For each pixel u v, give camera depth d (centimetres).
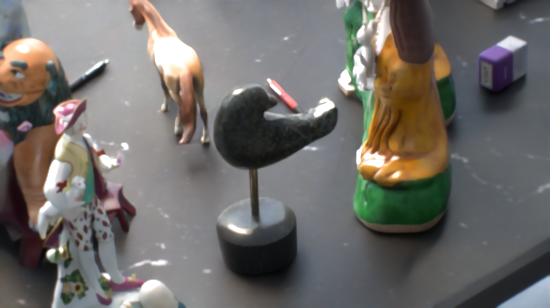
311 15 244.4
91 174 177.6
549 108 217.5
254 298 187.6
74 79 233.4
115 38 242.8
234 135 182.6
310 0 248.5
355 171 208.1
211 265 193.5
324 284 188.8
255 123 183.0
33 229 195.3
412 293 186.2
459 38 235.2
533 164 206.5
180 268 193.4
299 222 199.6
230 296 188.2
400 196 193.7
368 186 196.1
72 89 230.3
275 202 193.8
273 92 226.2
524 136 212.2
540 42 232.6
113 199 200.0
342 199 203.1
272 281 190.0
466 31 236.8
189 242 197.7
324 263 192.2
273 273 191.3
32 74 182.7
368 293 186.8
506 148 210.1
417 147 194.2
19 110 189.6
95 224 181.2
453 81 215.5
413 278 188.5
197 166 211.8
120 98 227.9
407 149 194.1
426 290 186.5
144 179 210.1
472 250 192.2
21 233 196.5
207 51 237.4
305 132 187.2
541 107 217.8
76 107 172.4
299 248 195.1
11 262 196.9
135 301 185.9
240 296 188.1
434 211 194.8
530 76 224.8
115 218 203.2
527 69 226.5
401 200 193.7
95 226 181.4
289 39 238.7
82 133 174.8
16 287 192.6
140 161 213.8
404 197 193.5
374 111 195.5
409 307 184.1
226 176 209.3
